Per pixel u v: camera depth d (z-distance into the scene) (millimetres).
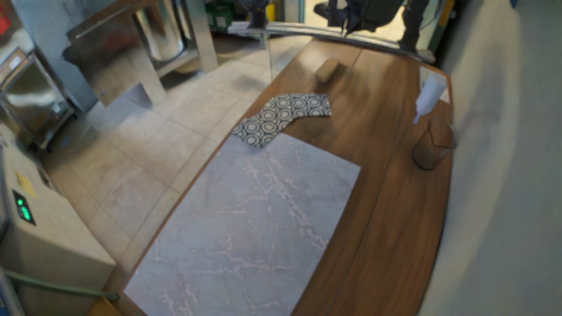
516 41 237
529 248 138
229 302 329
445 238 364
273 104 544
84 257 775
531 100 195
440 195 415
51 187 1071
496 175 265
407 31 616
